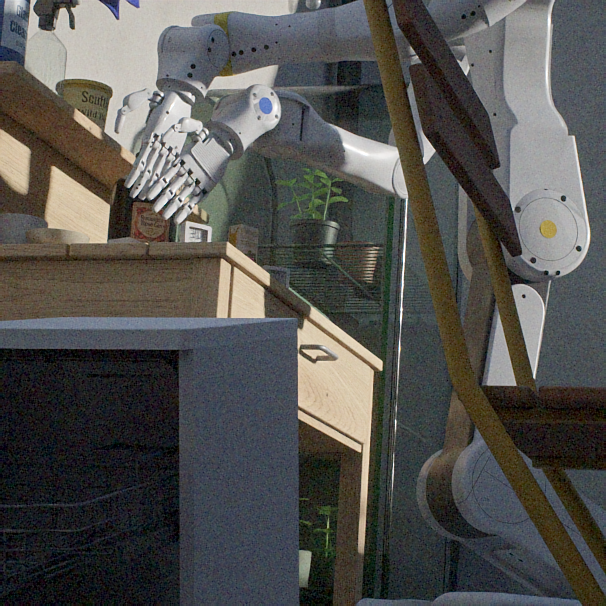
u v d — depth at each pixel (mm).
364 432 3425
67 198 3279
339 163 3067
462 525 2850
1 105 2988
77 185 3322
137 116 3678
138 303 2686
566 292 4898
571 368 4850
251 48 2876
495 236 1762
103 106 3182
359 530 3411
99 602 2183
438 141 1415
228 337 1883
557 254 2903
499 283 1749
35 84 2890
